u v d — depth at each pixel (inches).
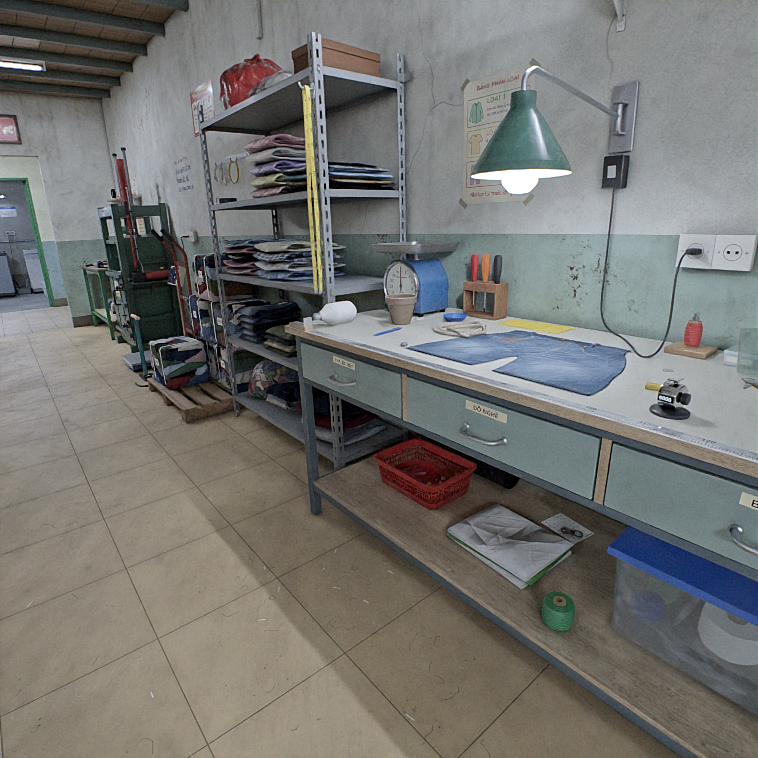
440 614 56.35
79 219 229.46
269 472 90.74
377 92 78.72
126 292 175.08
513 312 68.70
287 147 83.68
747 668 40.39
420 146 75.17
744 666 40.60
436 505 65.88
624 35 49.26
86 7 129.51
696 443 28.98
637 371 43.03
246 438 105.72
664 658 41.98
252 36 106.25
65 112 215.55
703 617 43.10
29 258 384.30
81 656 51.35
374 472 76.72
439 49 68.06
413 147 76.37
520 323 63.91
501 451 42.79
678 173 48.54
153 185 186.52
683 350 47.20
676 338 52.41
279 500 81.30
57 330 233.49
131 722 44.10
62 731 43.12
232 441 104.41
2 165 276.73
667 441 30.13
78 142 221.69
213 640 53.45
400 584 61.39
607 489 35.40
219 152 132.80
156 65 156.81
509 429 41.52
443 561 55.93
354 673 49.04
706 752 33.91
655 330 53.99
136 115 185.09
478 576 53.32
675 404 32.50
